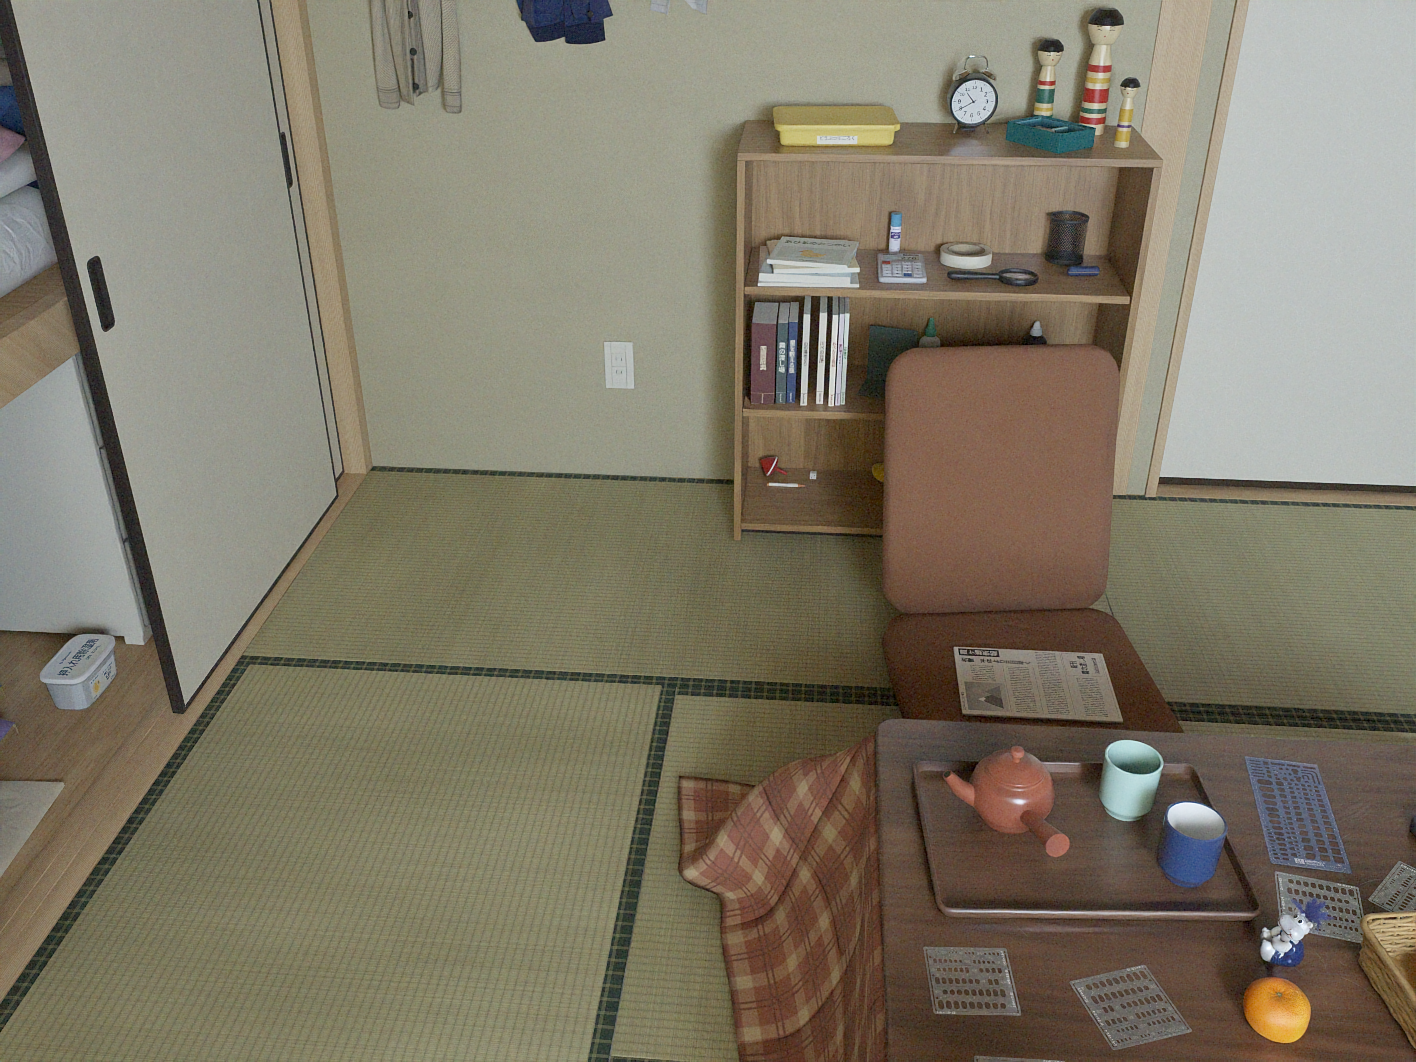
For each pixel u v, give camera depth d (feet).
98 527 8.216
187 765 7.575
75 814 7.199
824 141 8.528
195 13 7.759
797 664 8.426
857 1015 5.125
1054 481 8.208
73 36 6.514
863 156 8.356
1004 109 9.099
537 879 6.761
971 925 4.734
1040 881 4.906
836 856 5.917
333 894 6.676
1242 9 8.613
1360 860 5.013
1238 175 9.318
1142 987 4.482
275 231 9.028
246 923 6.506
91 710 8.038
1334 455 10.296
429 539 9.875
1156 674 8.310
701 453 10.632
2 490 8.145
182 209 7.699
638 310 10.076
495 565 9.534
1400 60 8.851
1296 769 5.480
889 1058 4.246
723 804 7.142
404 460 10.920
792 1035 5.768
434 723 7.907
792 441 10.446
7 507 8.205
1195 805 4.906
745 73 9.141
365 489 10.596
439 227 9.896
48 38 6.306
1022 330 9.817
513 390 10.509
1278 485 10.461
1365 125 9.075
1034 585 8.363
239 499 8.632
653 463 10.718
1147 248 8.477
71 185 6.550
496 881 6.750
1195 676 8.289
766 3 8.903
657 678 8.300
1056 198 9.315
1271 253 9.567
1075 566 8.345
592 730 7.840
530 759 7.606
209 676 8.296
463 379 10.502
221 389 8.303
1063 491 8.224
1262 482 10.461
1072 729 5.725
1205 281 9.713
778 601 9.088
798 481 10.351
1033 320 9.771
